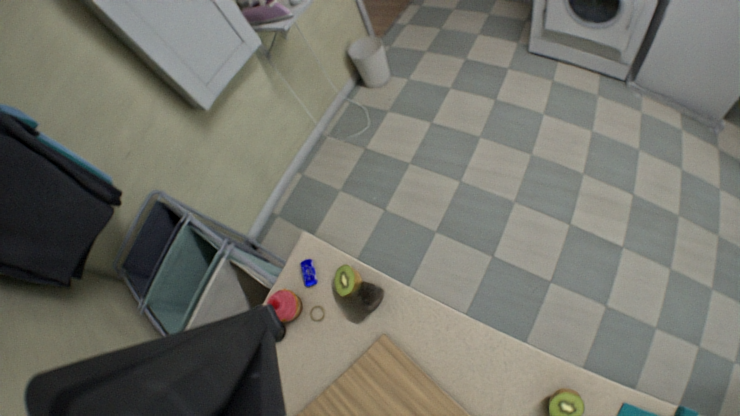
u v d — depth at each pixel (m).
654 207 1.139
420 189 1.592
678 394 0.770
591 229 1.227
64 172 0.531
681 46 0.957
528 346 0.419
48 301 0.591
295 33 1.448
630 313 1.018
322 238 1.654
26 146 0.437
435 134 1.700
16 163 0.408
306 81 1.671
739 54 0.698
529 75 1.667
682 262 0.989
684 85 1.112
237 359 0.057
